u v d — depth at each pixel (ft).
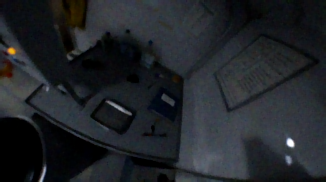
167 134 2.098
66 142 0.995
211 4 1.456
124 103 1.867
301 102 0.381
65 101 1.065
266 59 0.851
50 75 0.429
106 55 2.169
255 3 0.842
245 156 0.745
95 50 1.994
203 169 1.152
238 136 0.957
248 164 0.665
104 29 2.187
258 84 0.917
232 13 1.481
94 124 1.280
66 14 1.157
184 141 1.976
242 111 1.053
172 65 3.342
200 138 1.513
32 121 0.474
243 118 0.998
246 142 0.820
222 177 0.838
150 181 1.266
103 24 2.031
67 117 0.997
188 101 2.656
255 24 1.120
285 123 0.489
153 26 2.185
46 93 0.830
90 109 1.347
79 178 1.682
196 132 1.609
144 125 1.889
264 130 0.679
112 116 1.559
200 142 1.462
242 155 0.784
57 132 0.882
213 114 1.568
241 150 0.828
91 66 1.726
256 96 0.895
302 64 0.384
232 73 1.461
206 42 2.380
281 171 0.345
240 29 1.543
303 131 0.307
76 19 1.427
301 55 0.388
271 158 0.485
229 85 1.443
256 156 0.633
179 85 3.504
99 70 1.830
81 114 1.194
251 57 1.123
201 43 2.443
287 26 0.512
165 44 2.662
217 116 1.460
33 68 0.259
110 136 1.364
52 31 0.278
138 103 2.083
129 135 1.589
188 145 1.788
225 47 1.940
